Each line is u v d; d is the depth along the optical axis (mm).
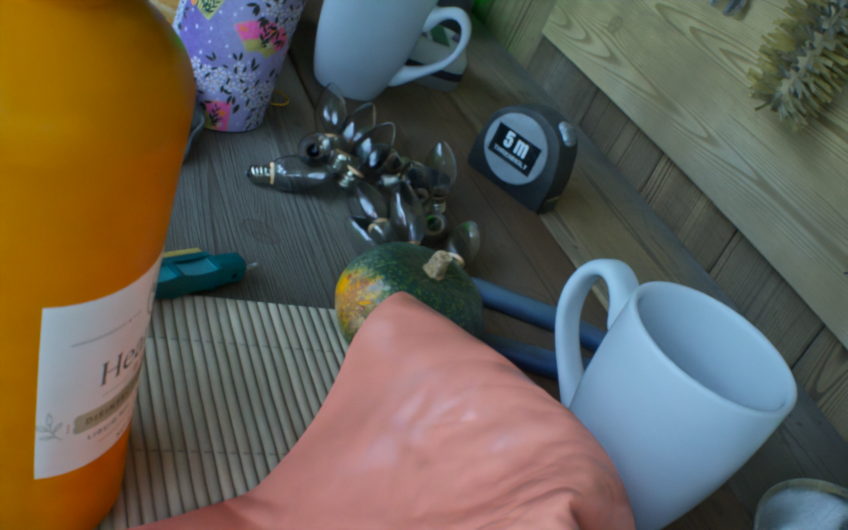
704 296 379
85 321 204
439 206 555
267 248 456
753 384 369
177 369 352
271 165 502
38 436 220
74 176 175
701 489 338
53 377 209
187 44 508
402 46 639
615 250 635
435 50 740
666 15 725
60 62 168
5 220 175
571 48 842
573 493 237
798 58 543
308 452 316
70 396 217
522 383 303
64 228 183
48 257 185
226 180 495
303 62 691
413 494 291
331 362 397
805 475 486
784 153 601
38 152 168
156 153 191
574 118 861
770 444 499
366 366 319
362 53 633
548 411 289
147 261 215
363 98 669
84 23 174
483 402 297
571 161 623
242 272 415
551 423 284
